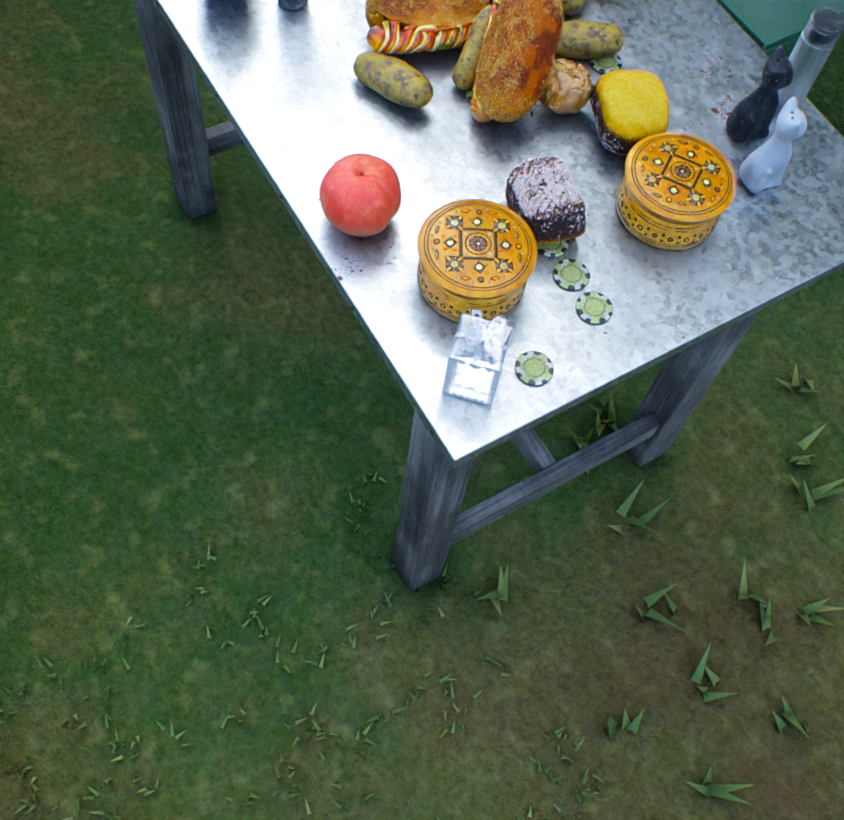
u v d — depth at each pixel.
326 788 1.519
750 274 1.113
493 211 1.042
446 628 1.643
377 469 1.757
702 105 1.219
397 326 1.043
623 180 1.121
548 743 1.577
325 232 1.088
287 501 1.716
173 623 1.608
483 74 1.128
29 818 1.466
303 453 1.758
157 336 1.835
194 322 1.854
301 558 1.674
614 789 1.555
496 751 1.565
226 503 1.705
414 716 1.577
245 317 1.868
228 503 1.705
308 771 1.528
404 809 1.516
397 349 1.031
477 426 1.000
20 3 2.163
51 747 1.511
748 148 1.195
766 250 1.130
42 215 1.928
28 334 1.813
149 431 1.751
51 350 1.803
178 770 1.512
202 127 1.770
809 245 1.138
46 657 1.568
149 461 1.726
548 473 1.605
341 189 1.028
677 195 1.071
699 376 1.520
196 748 1.528
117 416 1.758
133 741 1.525
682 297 1.091
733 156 1.187
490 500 1.576
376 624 1.636
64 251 1.897
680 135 1.113
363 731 1.558
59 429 1.738
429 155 1.147
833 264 1.129
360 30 1.224
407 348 1.033
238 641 1.604
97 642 1.585
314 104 1.166
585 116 1.194
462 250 1.014
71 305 1.847
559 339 1.054
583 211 1.059
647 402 1.674
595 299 1.076
